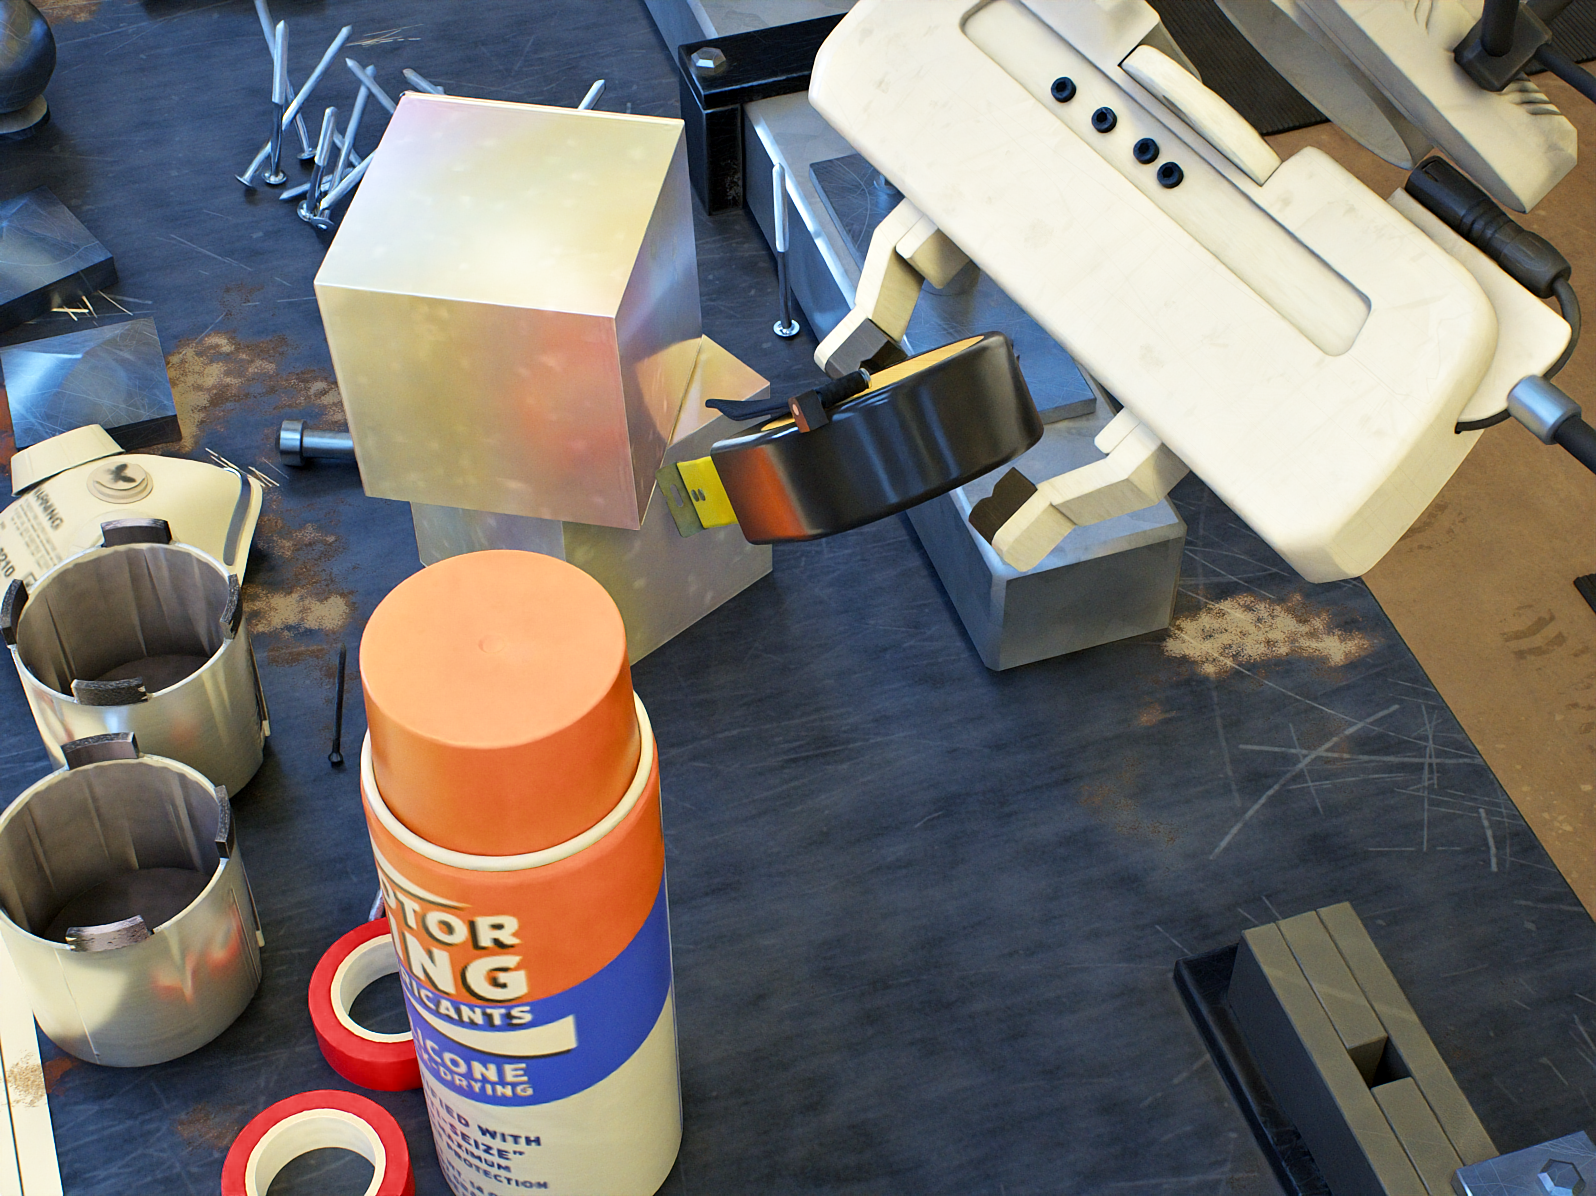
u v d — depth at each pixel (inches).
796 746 37.16
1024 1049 33.57
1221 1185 32.19
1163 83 22.89
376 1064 32.63
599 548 35.92
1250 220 22.80
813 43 44.71
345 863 35.69
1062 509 23.32
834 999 34.11
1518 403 21.59
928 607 39.09
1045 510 23.27
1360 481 21.52
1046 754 37.06
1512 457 85.48
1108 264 23.23
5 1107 32.94
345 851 35.83
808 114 43.93
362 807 36.38
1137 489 23.15
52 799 32.88
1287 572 39.60
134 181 46.40
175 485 38.36
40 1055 33.52
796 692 37.89
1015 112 24.18
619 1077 29.43
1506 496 84.19
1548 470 85.04
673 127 33.99
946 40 24.79
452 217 32.89
